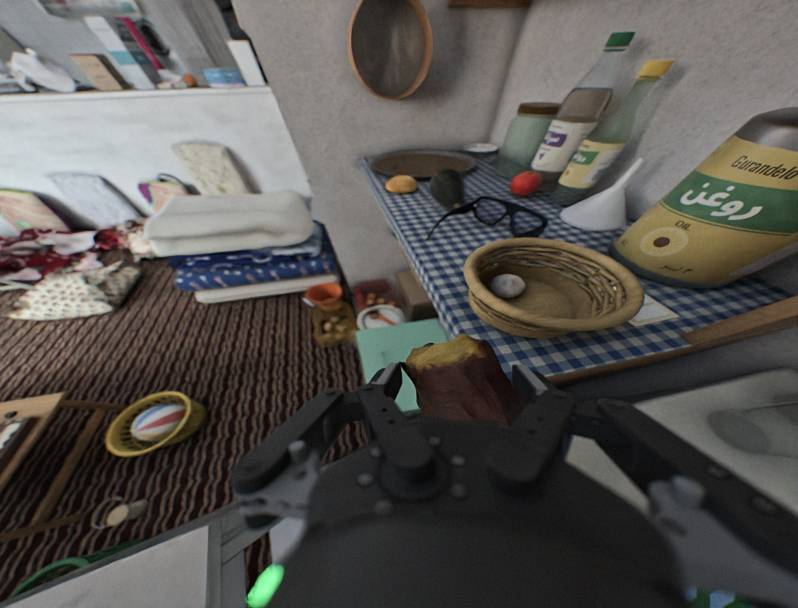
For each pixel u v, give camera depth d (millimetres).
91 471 885
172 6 2174
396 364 155
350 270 1273
